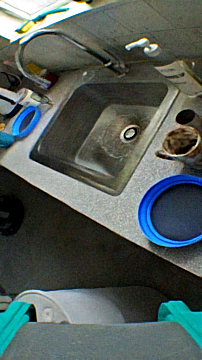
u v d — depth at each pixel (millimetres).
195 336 78
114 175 974
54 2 783
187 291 1339
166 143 548
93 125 1157
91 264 1847
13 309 108
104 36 745
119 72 857
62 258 2054
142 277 1556
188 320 95
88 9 571
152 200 609
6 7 857
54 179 899
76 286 1852
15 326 88
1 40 1022
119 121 1068
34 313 121
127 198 672
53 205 2371
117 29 673
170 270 1462
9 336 77
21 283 2270
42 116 1138
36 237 2363
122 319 1007
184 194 570
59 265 2045
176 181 589
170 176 574
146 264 1578
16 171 1097
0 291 2351
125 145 996
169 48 692
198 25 512
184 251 524
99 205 724
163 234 567
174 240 545
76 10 628
